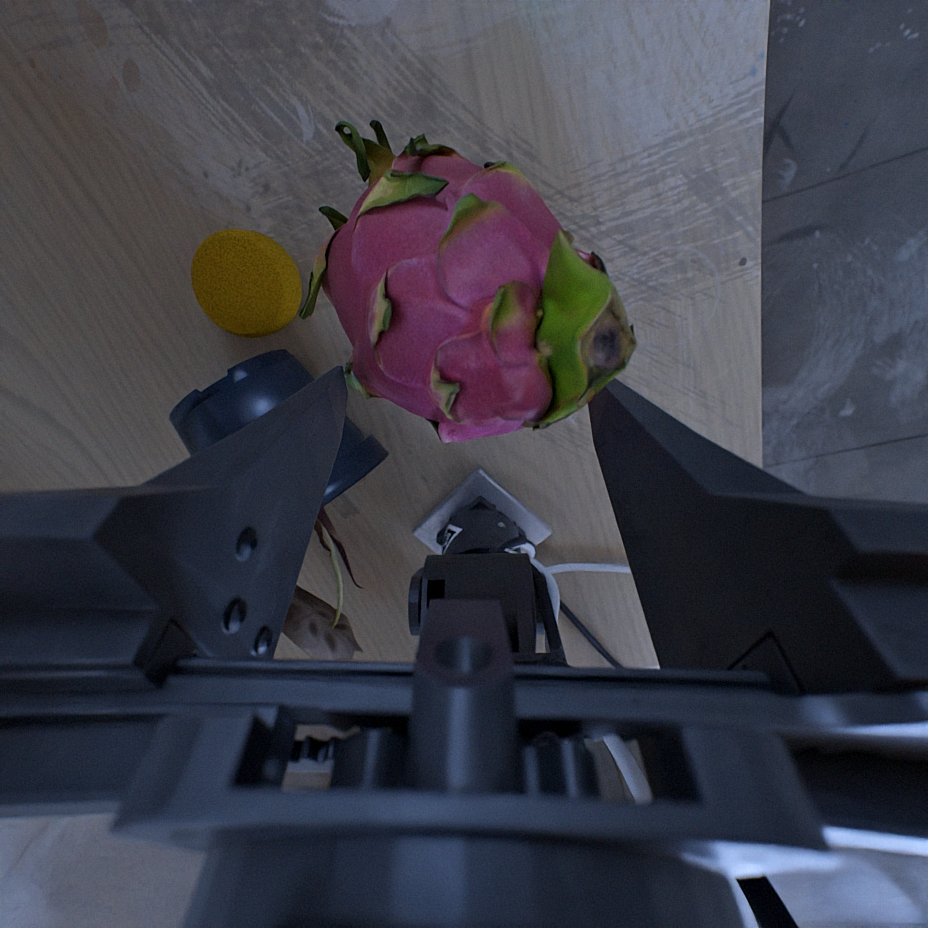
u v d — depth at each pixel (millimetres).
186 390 338
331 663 65
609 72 251
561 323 87
